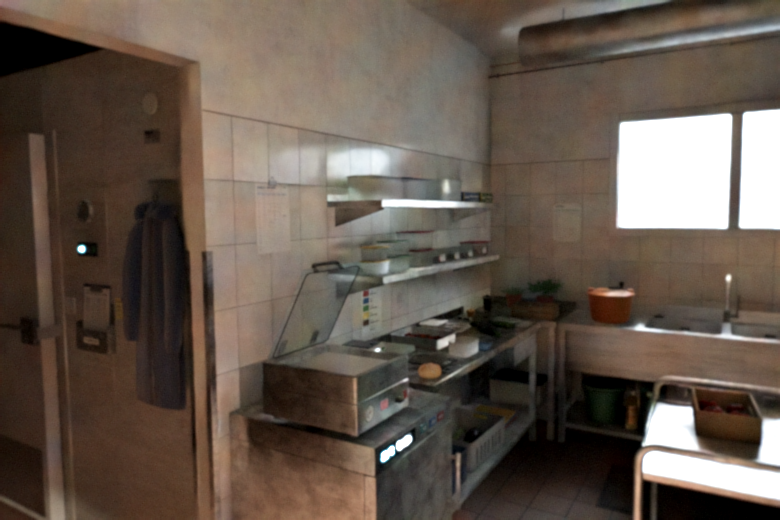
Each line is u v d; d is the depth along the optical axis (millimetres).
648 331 3545
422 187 3608
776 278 3676
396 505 2018
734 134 3746
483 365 4631
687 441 1936
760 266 3717
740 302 3791
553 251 4418
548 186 4403
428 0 3341
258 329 2372
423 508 2206
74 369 2888
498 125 4579
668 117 3936
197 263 2152
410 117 3442
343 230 2876
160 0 1917
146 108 2427
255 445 2170
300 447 2050
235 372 2266
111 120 2581
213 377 2167
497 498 3215
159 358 2339
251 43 2285
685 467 1740
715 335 3391
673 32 3110
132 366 2628
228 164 2200
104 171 2638
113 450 2757
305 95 2586
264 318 2401
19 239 2897
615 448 3876
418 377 2584
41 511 2972
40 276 2846
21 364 2976
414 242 3537
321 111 2691
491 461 3239
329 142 2752
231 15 2190
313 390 2018
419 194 3574
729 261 3806
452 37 3921
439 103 3779
